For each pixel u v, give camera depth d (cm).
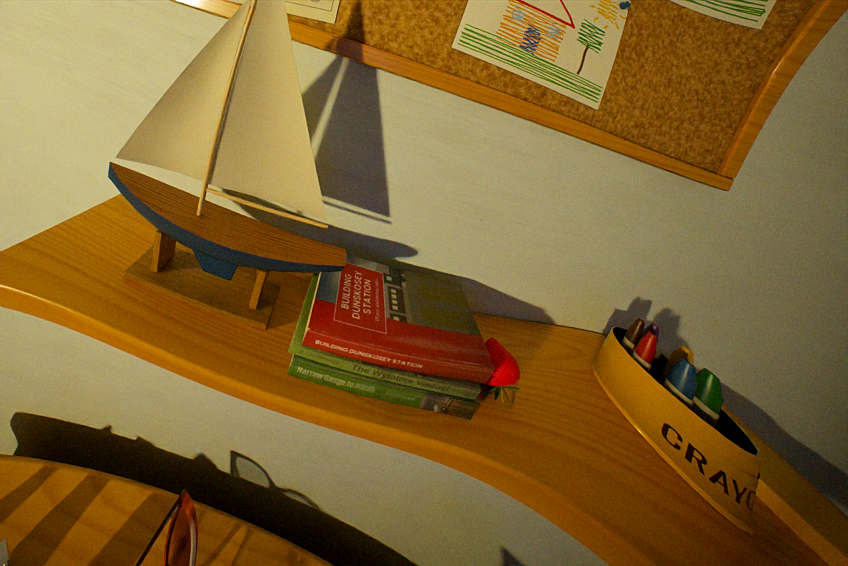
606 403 22.5
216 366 17.2
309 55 30.7
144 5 31.1
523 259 31.2
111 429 36.3
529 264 31.2
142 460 36.4
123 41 31.6
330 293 23.0
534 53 28.4
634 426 21.5
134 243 25.2
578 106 28.6
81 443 36.6
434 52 29.0
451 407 18.1
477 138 30.5
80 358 35.7
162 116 23.2
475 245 31.3
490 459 16.3
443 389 18.2
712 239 29.9
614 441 20.0
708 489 19.7
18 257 18.8
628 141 28.1
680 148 28.3
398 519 35.0
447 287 28.2
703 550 17.6
